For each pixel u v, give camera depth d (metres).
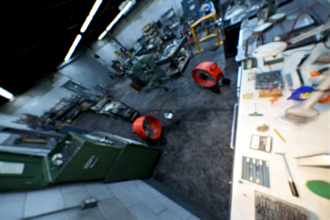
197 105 2.344
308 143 0.589
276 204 0.479
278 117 0.726
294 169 0.557
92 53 8.600
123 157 1.326
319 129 0.602
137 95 4.457
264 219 0.474
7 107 5.601
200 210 1.177
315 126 0.617
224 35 2.373
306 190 0.499
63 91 7.320
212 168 1.456
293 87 0.809
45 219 0.599
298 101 0.736
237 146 0.752
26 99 6.081
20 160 1.074
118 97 5.612
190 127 2.069
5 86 5.523
